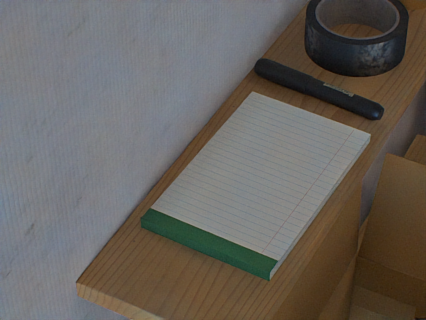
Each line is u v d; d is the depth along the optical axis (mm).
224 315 879
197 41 973
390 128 1051
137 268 916
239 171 984
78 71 805
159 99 942
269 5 1098
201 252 927
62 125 809
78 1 774
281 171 983
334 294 1298
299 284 1153
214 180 976
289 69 1074
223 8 1001
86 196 879
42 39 748
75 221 876
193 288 899
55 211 841
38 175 801
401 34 1084
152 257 924
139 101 909
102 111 858
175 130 992
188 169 986
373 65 1087
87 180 872
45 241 842
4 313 819
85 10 786
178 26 930
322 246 1191
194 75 991
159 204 955
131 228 949
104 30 820
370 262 1333
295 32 1149
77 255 897
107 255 926
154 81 922
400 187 1303
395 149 1789
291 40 1139
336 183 976
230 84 1073
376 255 1327
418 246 1304
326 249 1209
